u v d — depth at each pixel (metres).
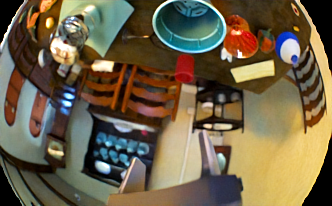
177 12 0.348
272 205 0.383
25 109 0.937
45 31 0.397
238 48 0.357
